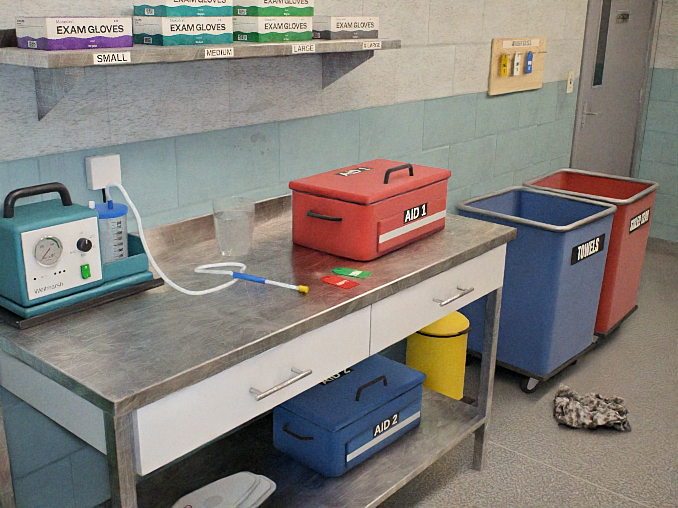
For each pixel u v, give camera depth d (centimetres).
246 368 159.4
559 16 370.2
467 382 333.2
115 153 194.6
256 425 253.9
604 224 319.5
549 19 362.8
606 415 294.2
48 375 148.0
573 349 329.3
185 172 213.6
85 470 209.3
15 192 162.7
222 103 218.4
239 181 230.3
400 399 242.7
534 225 297.6
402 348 324.8
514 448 284.0
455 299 213.8
